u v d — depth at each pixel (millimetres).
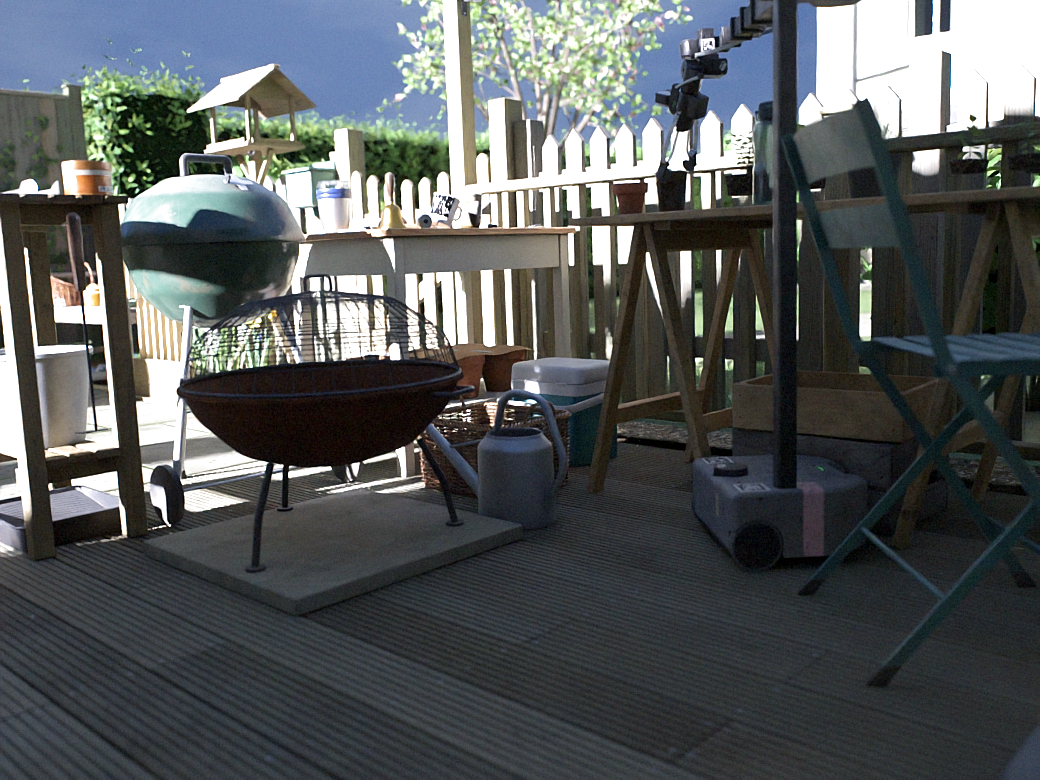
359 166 4565
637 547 2078
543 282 3886
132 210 2466
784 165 1808
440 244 2863
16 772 1233
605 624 1654
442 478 2157
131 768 1233
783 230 1824
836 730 1264
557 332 3302
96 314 5302
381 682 1458
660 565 1954
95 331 6630
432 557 1968
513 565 1988
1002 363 1335
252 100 4846
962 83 2682
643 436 3313
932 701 1336
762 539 1886
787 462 1885
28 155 6257
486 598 1804
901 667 1444
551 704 1366
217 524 2253
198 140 7206
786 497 1878
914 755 1196
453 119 3609
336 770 1209
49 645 1651
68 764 1249
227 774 1210
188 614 1774
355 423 1865
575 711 1343
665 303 2320
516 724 1312
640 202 2427
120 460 2272
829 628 1601
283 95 4646
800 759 1197
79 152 6472
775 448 1899
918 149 2480
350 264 2881
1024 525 1350
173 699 1426
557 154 3713
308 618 1739
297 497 2633
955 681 1392
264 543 2085
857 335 1702
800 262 3079
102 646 1638
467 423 2523
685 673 1451
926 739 1234
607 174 3148
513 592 1827
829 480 1945
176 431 2432
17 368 2078
